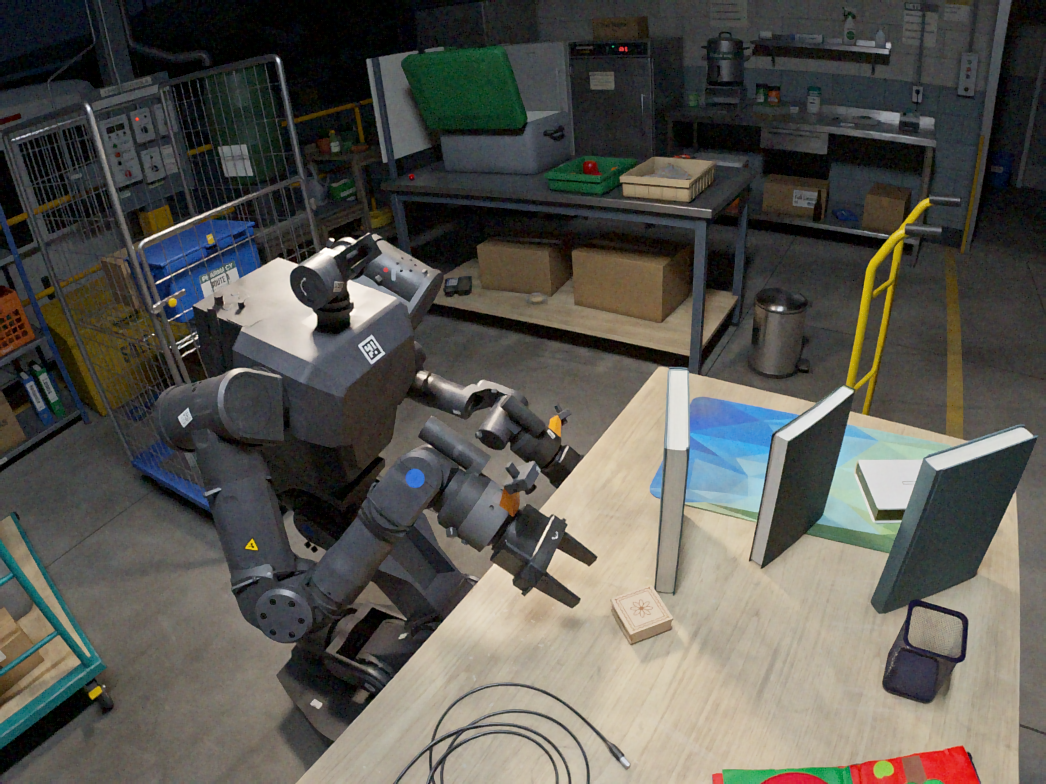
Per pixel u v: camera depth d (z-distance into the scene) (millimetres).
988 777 541
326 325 903
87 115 1341
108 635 1890
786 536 859
